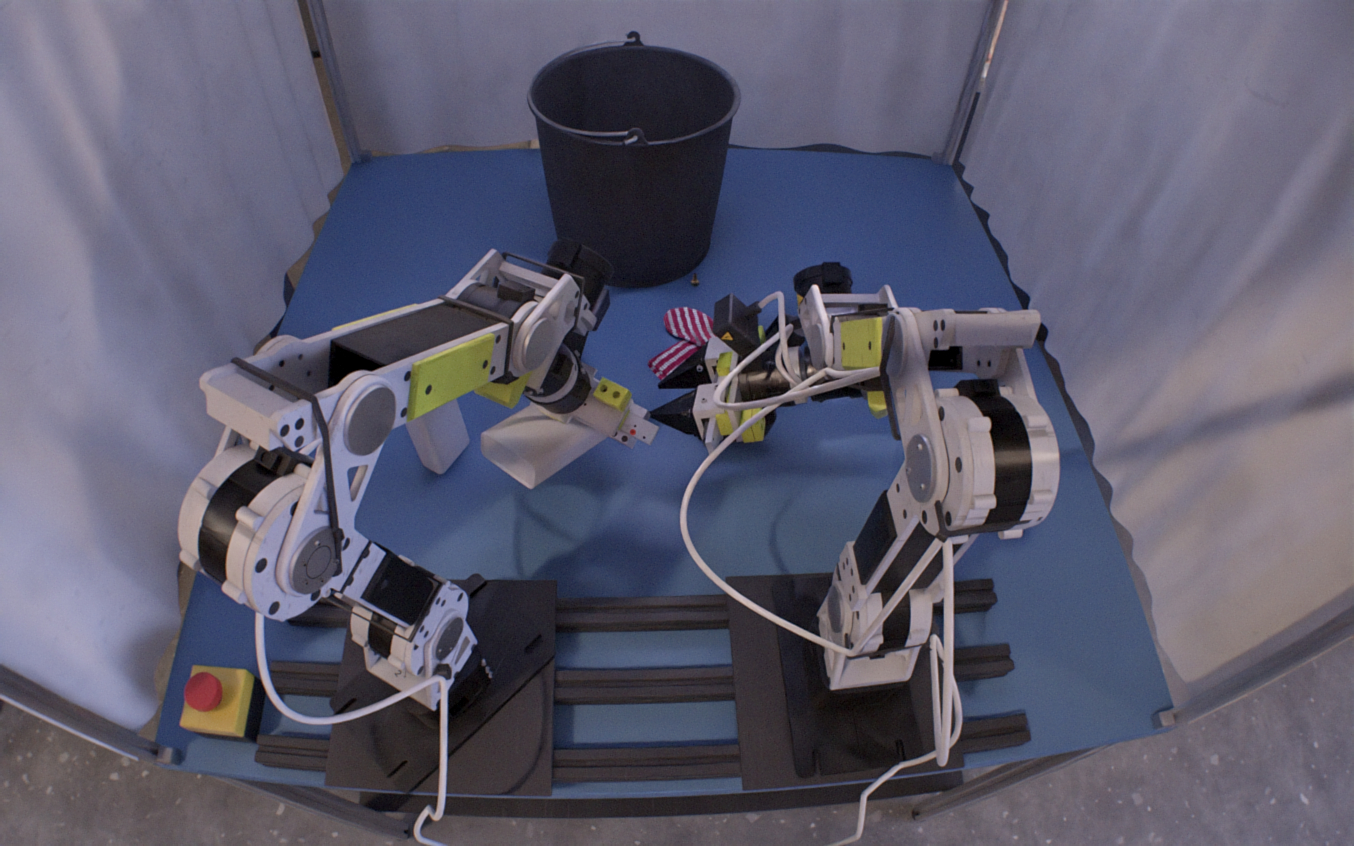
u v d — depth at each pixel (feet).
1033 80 3.440
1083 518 2.895
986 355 1.510
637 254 3.380
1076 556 2.784
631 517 2.819
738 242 3.831
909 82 4.087
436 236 3.772
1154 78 2.459
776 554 2.751
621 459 2.977
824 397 2.367
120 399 2.130
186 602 5.312
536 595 2.478
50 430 1.830
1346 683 5.194
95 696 1.907
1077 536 2.841
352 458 1.234
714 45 3.905
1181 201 2.406
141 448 2.272
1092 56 2.909
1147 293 2.687
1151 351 2.726
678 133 3.710
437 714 2.043
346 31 3.609
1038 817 4.663
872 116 4.256
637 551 2.733
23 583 1.649
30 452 1.704
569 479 2.907
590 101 3.544
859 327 1.750
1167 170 2.503
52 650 1.706
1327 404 1.791
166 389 2.483
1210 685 2.300
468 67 3.871
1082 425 6.915
